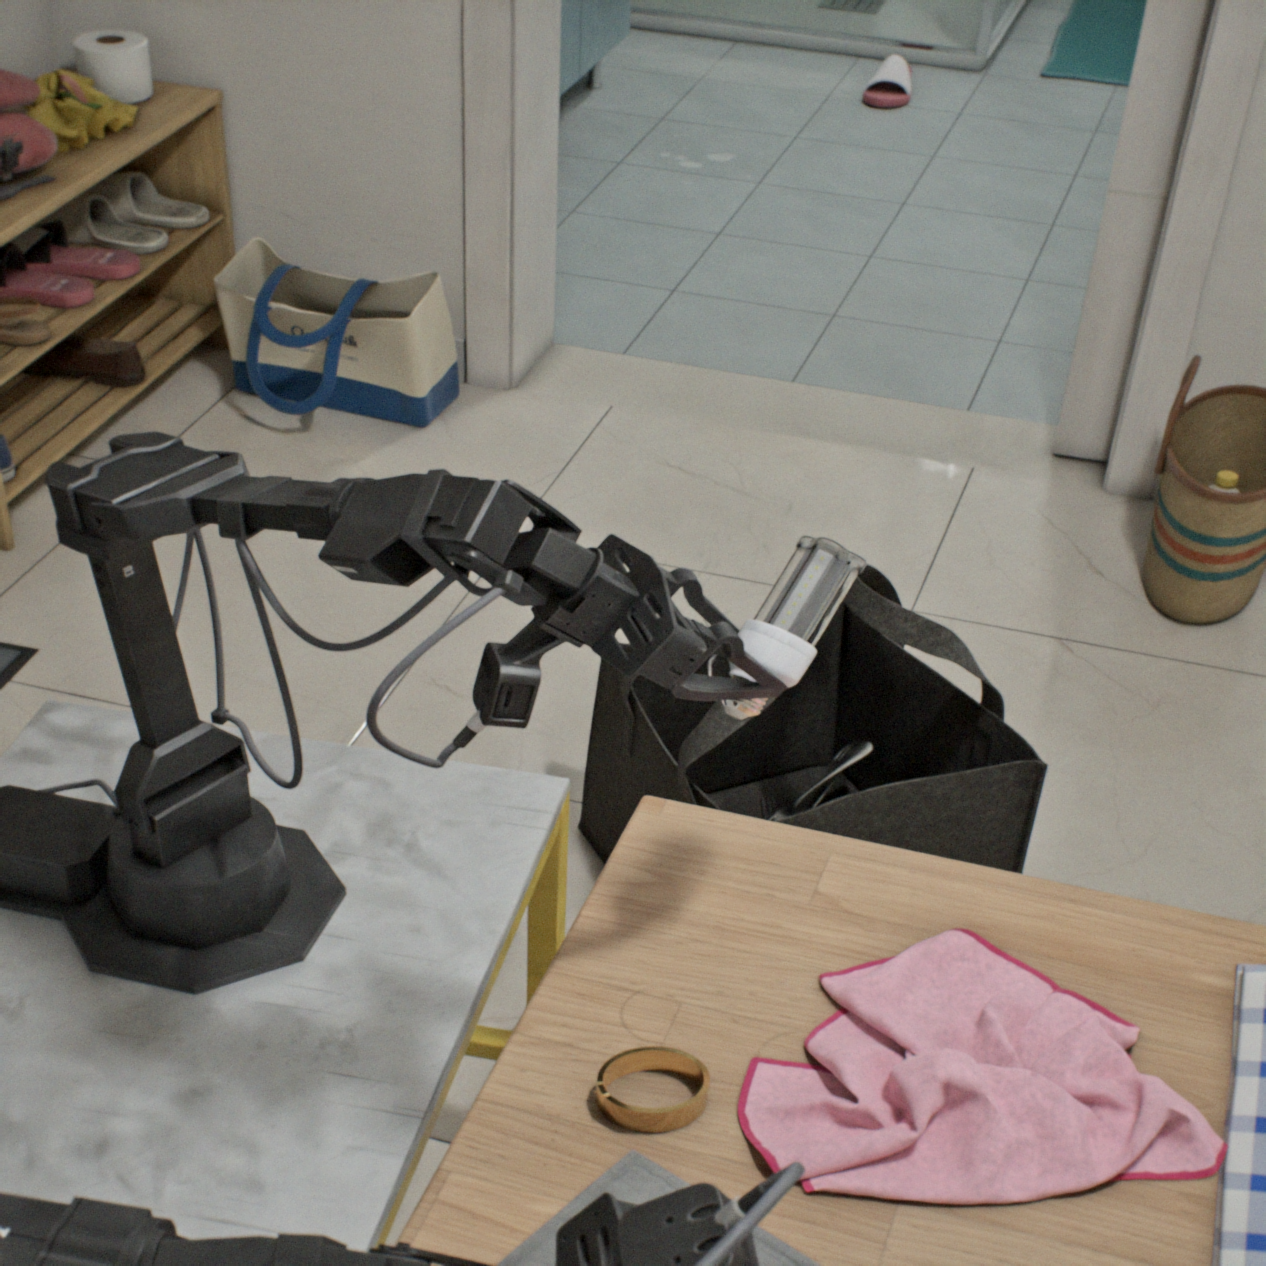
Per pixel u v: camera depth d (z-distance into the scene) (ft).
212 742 5.115
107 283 10.593
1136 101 9.909
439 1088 4.942
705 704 8.141
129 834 5.256
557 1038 4.340
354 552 3.965
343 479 4.218
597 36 14.948
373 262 11.441
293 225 11.442
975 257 13.442
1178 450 10.185
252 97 11.011
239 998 5.141
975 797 7.406
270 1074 4.934
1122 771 8.960
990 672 9.546
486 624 9.730
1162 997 4.504
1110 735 9.174
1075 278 13.223
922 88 16.084
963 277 13.176
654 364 12.017
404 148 10.935
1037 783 7.415
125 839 5.240
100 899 5.383
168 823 5.079
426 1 10.374
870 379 11.954
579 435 11.281
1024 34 17.269
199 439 11.099
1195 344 10.319
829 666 8.456
